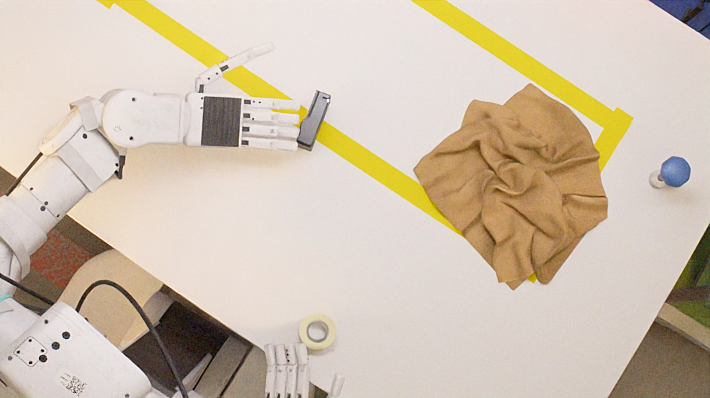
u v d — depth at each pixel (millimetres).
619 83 1769
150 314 1937
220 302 1678
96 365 1024
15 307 1154
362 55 1782
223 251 1699
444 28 1793
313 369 1651
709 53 1782
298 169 1733
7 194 1592
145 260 1695
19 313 1147
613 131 1748
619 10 1802
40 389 992
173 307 1964
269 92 1765
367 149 1741
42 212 1525
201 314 2212
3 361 1000
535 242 1692
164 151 1740
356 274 1690
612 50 1784
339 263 1695
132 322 1929
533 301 1678
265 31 1792
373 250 1700
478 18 1798
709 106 1759
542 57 1781
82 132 1559
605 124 1751
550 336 1663
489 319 1671
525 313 1673
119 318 2054
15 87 1767
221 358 1917
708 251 2049
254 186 1726
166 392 1541
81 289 2069
